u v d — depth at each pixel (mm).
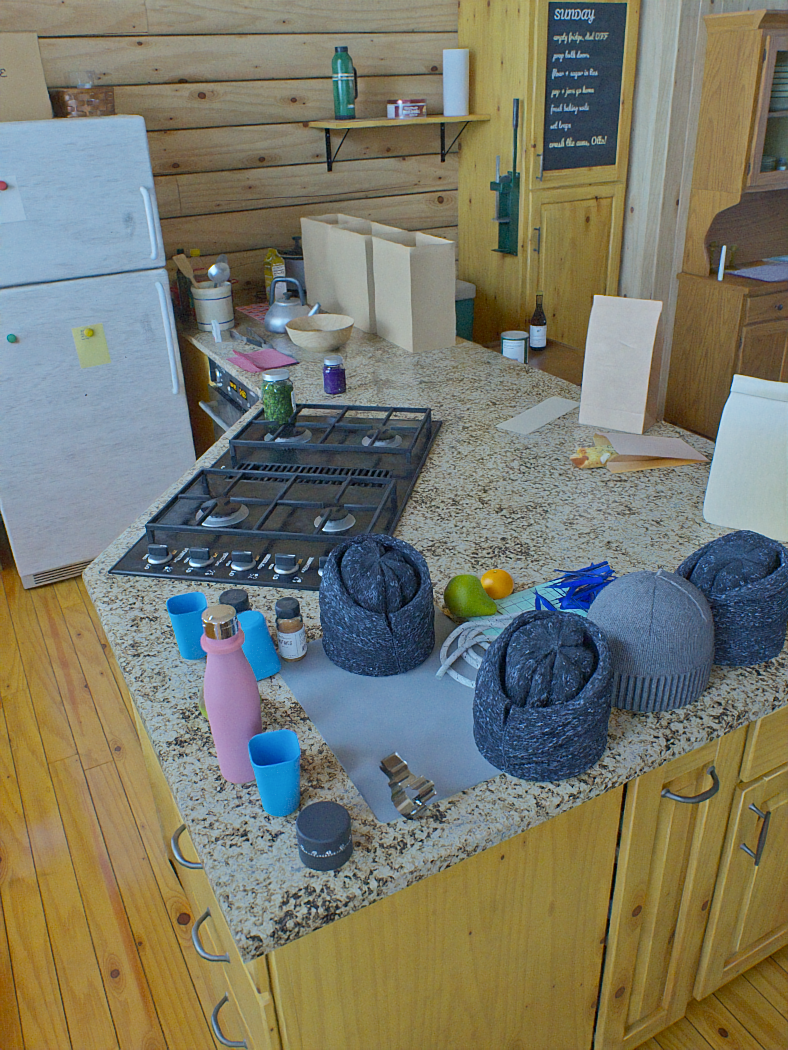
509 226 4031
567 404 2483
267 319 3309
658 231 4145
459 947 1237
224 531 1745
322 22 3789
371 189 4209
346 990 1149
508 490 1986
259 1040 1229
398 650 1353
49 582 3444
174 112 3645
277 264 3648
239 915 989
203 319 3360
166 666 1423
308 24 3766
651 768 1209
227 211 3939
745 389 1692
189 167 3771
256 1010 1168
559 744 1131
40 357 3043
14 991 1890
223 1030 1799
